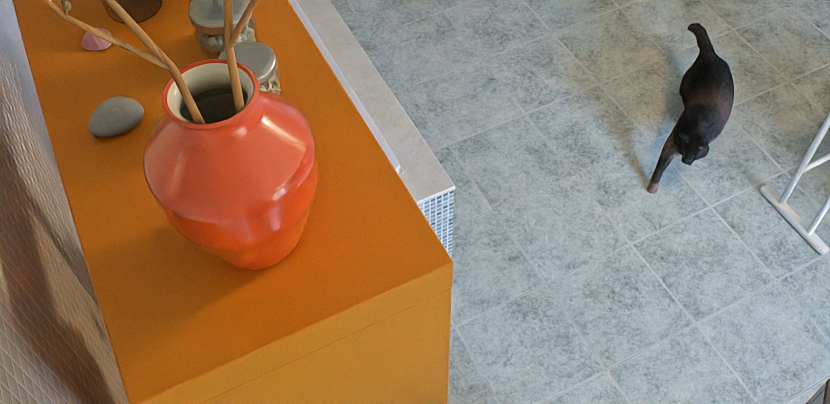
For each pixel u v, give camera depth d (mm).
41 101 789
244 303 649
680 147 2654
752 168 2859
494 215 2742
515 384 2367
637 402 2331
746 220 2722
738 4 3404
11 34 1352
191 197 559
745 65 3178
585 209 2755
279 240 616
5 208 803
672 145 2734
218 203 558
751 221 2719
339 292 655
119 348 626
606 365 2402
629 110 3036
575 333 2467
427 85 3127
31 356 673
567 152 2912
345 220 699
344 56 2617
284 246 639
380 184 723
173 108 546
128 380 609
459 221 2728
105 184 725
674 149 2733
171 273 667
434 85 3126
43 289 828
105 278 665
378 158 742
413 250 679
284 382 686
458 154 2911
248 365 634
